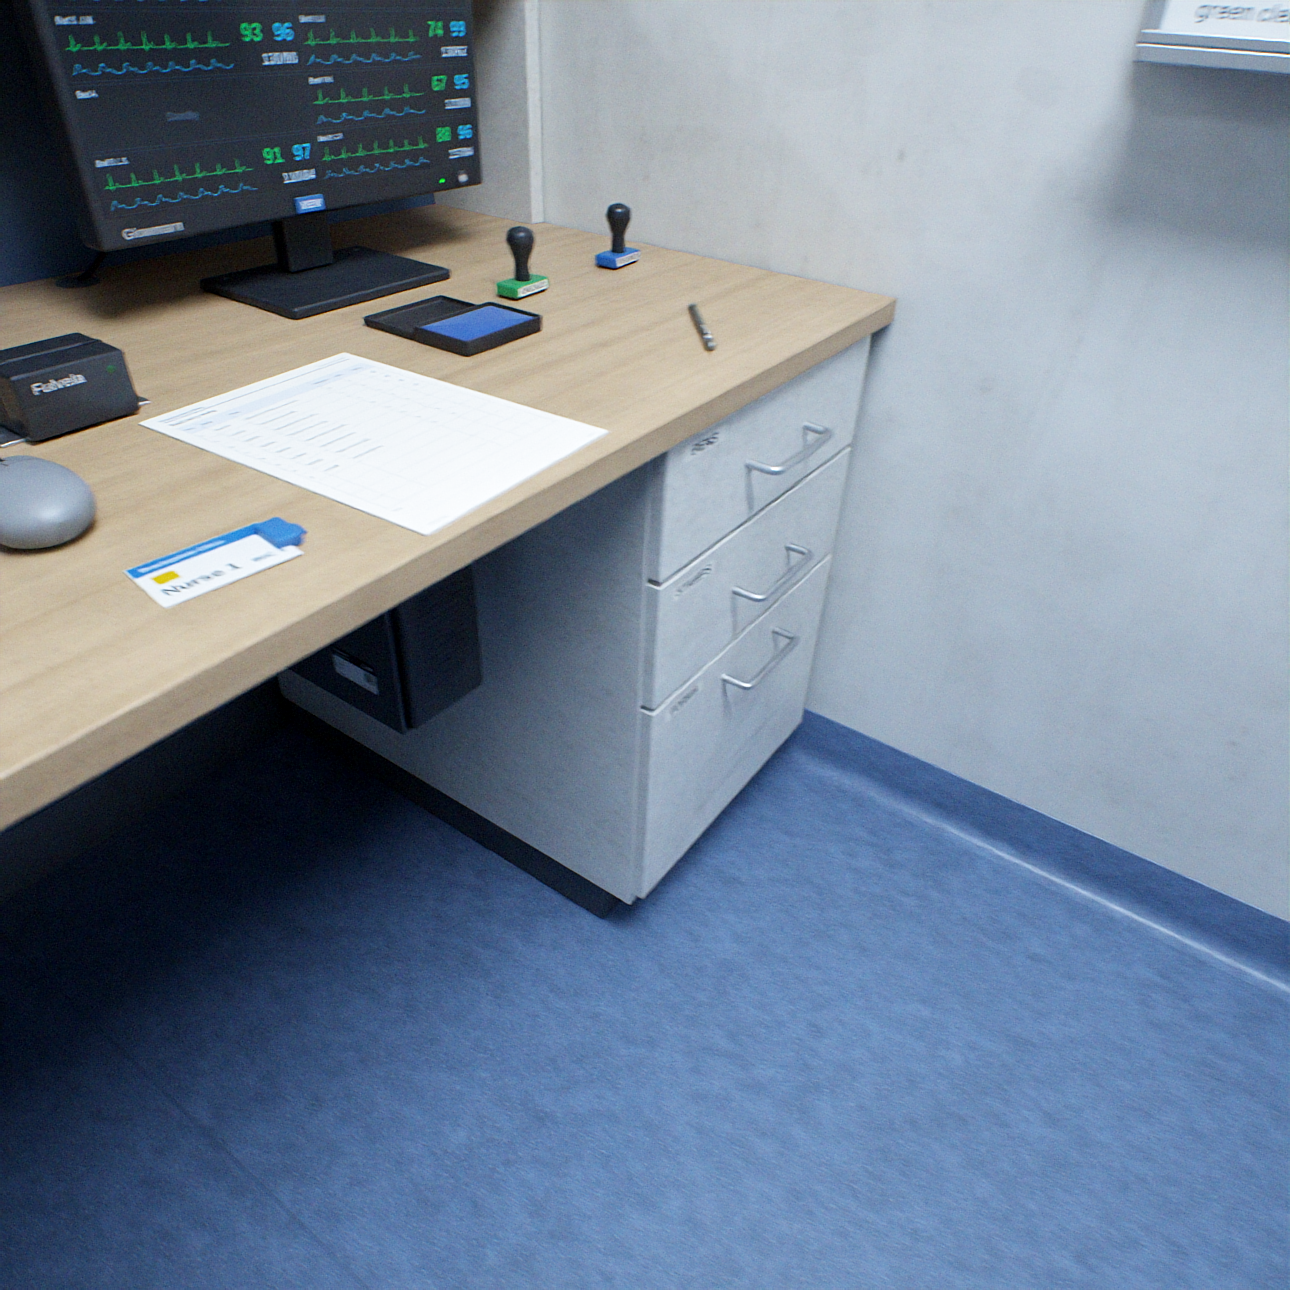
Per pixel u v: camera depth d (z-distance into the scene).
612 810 1.120
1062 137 0.941
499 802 1.264
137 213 0.843
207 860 1.326
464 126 1.107
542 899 1.297
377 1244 0.941
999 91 0.954
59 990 1.152
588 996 1.178
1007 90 0.950
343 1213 0.963
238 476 0.659
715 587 1.008
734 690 1.172
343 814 1.408
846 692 1.441
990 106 0.965
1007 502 1.152
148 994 1.153
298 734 1.547
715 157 1.159
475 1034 1.129
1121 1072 1.127
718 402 0.835
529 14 1.189
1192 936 1.280
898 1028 1.161
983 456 1.142
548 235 1.284
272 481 0.655
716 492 0.925
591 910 1.278
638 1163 1.016
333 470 0.668
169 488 0.640
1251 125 0.854
